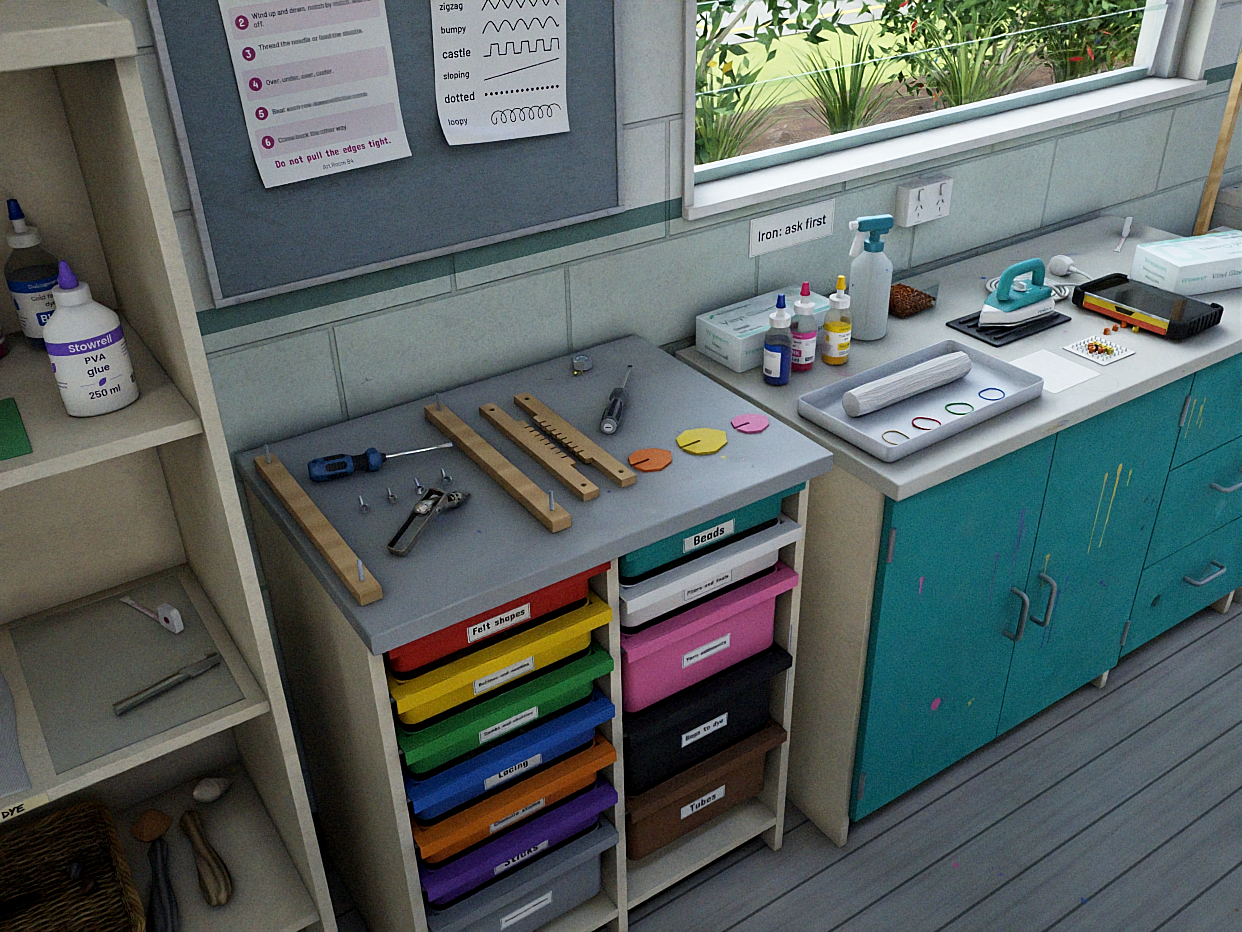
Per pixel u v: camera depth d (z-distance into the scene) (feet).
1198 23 8.324
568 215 5.870
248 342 5.246
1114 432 6.398
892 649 6.071
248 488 5.425
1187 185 9.024
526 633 4.884
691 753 5.954
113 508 5.185
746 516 5.385
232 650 4.937
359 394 5.684
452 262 5.658
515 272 5.888
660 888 6.280
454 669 4.698
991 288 7.220
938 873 6.645
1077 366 6.353
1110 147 8.257
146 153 3.488
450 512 4.930
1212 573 8.011
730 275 6.731
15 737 4.515
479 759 5.043
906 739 6.577
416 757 4.738
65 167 4.484
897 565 5.754
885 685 6.189
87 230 4.626
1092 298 6.907
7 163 4.369
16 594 5.107
